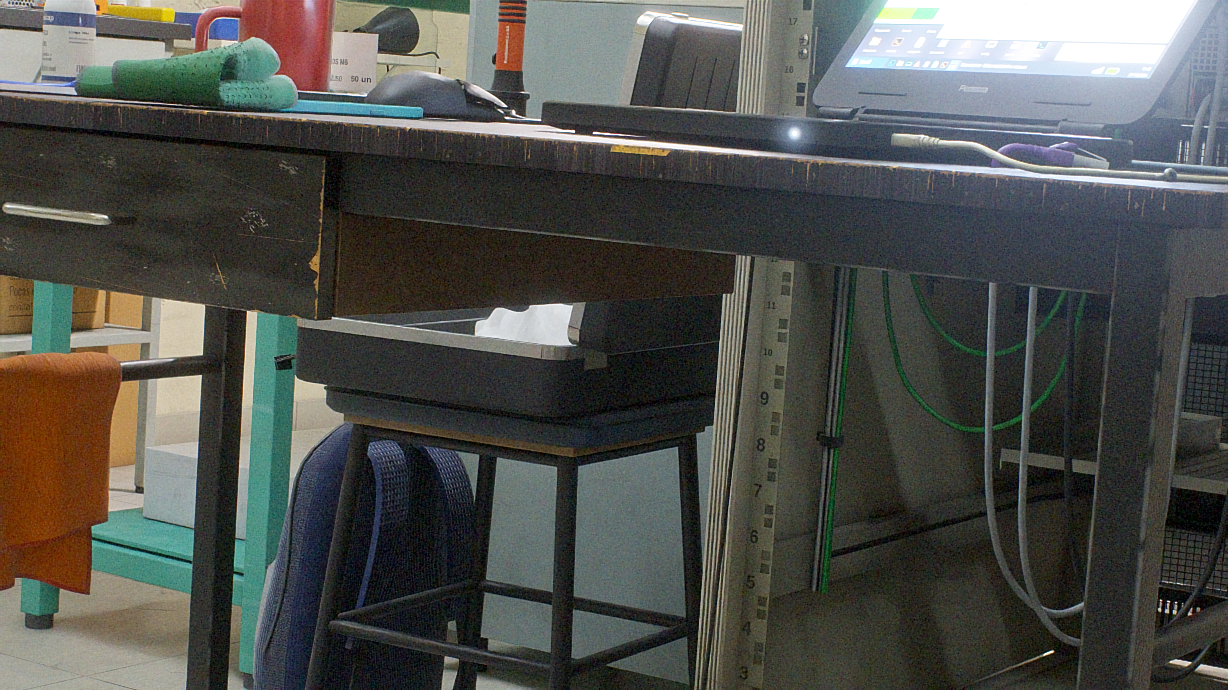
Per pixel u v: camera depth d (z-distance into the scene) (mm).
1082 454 2711
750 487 2233
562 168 1332
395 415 2448
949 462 2648
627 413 2415
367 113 1698
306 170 1475
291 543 2669
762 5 2165
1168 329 1180
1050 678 2863
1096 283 1198
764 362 2217
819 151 1369
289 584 2668
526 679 3119
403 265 1540
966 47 1650
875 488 2501
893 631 2577
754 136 1405
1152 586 1203
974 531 2675
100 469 2083
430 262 1563
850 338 2308
